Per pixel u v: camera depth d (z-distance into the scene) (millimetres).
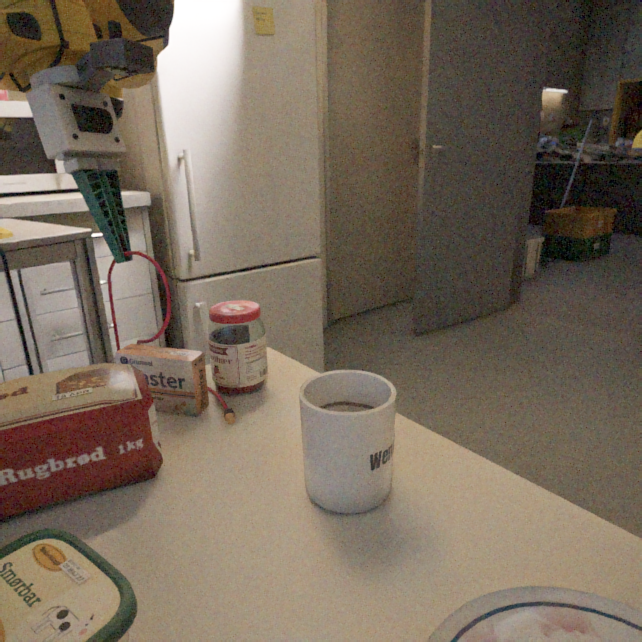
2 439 378
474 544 371
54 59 483
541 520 393
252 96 1633
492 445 1785
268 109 1681
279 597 331
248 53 1589
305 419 393
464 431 1877
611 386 2194
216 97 1559
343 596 331
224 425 542
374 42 2787
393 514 404
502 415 1982
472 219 2835
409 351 2627
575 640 287
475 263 2952
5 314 1414
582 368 2377
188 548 375
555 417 1957
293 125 1756
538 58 2878
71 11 481
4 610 278
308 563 358
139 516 409
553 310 3214
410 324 3027
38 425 390
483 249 2961
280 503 420
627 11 16894
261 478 453
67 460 404
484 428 1894
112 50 460
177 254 1612
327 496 401
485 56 2563
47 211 1382
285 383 636
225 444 507
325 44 2521
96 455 413
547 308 3256
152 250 1633
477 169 2750
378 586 338
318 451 391
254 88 1631
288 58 1681
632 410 1994
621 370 2345
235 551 371
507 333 2842
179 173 1545
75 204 1422
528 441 1804
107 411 410
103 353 1104
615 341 2688
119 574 297
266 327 1898
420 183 2566
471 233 2861
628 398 2088
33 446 388
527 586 313
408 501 418
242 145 1653
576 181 6096
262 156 1710
